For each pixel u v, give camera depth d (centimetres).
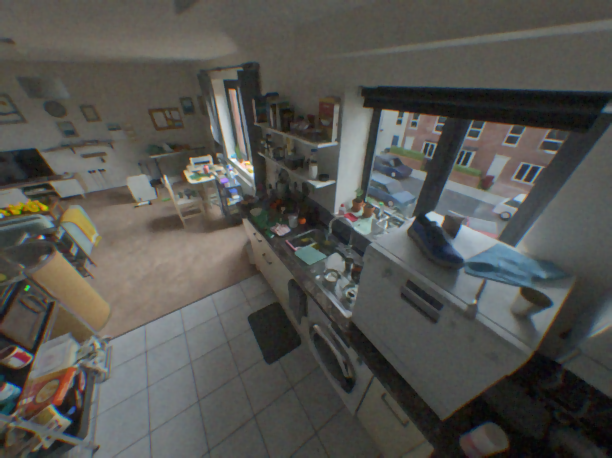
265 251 211.1
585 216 71.6
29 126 388.4
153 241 332.4
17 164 385.9
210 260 296.9
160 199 447.6
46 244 186.9
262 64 210.8
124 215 396.5
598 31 58.8
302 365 187.6
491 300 67.1
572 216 74.0
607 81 60.2
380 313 98.3
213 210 410.3
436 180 138.6
